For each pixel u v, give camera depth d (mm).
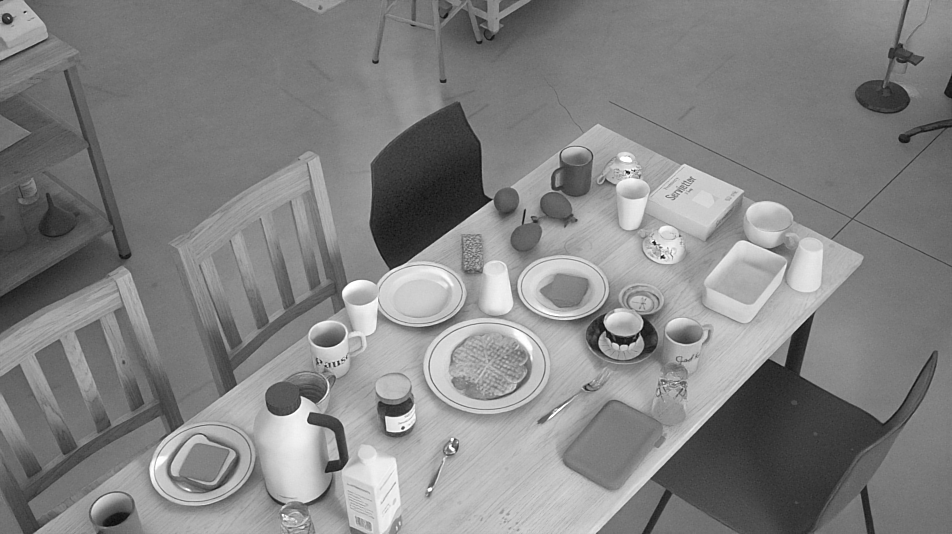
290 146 4246
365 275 3753
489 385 2410
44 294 3719
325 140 4267
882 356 3461
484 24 4669
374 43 4722
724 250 2709
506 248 2728
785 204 3961
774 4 4874
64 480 3196
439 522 2190
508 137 4258
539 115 4351
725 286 2620
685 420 2352
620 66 4570
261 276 3759
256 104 4436
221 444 2308
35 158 3459
